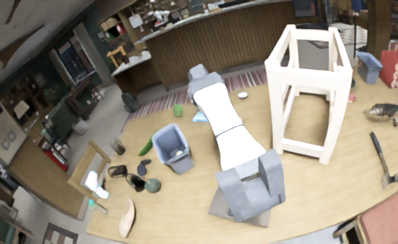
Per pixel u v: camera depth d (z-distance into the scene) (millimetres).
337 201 421
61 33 4211
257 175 302
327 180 492
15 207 2287
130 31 4244
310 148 539
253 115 881
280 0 1933
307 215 442
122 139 1146
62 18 3357
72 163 2638
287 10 2055
